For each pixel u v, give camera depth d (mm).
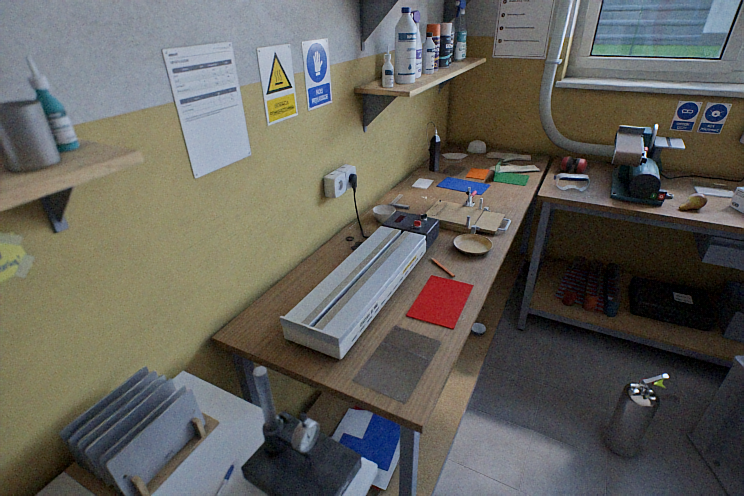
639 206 1906
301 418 767
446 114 2721
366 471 890
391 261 1389
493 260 1539
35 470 872
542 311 2367
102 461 792
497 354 2333
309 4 1303
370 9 1549
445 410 1786
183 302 1120
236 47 1089
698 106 2133
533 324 2542
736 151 2149
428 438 1674
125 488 821
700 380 2150
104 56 811
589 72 2441
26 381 817
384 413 992
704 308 2192
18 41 691
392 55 1870
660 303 2234
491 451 1835
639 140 1974
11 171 630
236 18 1068
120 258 933
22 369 806
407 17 1583
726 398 1682
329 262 1550
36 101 638
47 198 774
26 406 828
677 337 2138
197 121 1030
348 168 1660
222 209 1170
